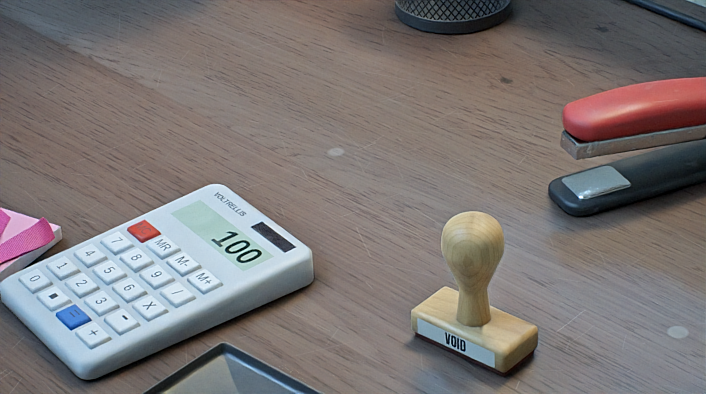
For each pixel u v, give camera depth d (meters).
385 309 0.960
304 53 1.219
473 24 1.231
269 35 1.244
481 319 0.912
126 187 1.078
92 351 0.916
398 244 1.013
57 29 1.267
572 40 1.219
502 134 1.114
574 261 0.991
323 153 1.103
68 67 1.216
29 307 0.953
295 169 1.088
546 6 1.266
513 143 1.104
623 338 0.929
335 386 0.905
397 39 1.231
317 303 0.967
